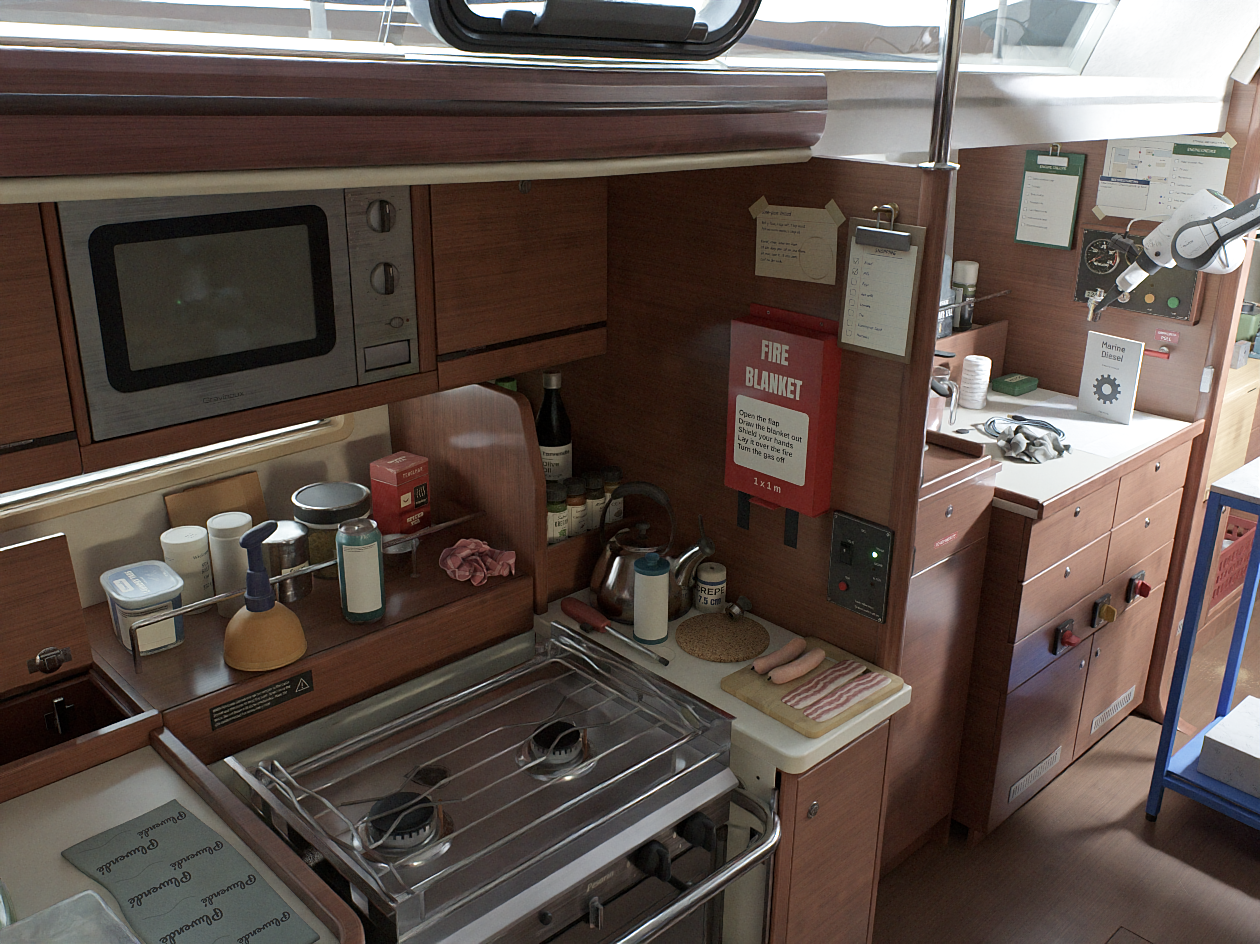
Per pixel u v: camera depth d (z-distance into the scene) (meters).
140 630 1.604
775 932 1.662
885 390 1.631
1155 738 3.105
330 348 1.654
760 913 1.663
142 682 1.556
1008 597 2.446
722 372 1.851
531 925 1.370
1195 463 2.939
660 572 1.782
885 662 1.741
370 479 2.103
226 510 1.868
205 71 0.976
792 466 1.730
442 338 1.784
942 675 2.441
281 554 1.748
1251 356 3.434
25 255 1.340
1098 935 2.417
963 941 2.397
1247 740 2.659
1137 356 2.822
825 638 1.823
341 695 1.669
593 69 1.317
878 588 1.707
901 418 1.616
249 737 1.578
